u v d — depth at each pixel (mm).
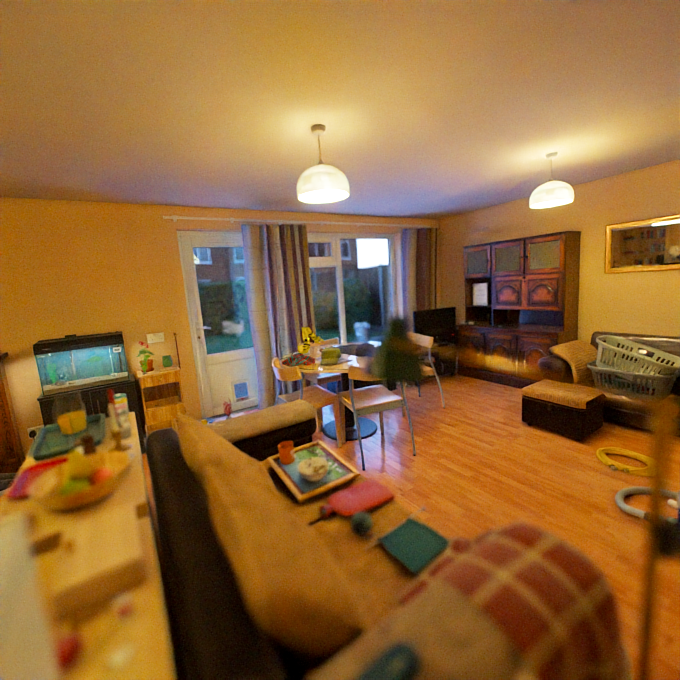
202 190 2965
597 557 1683
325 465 1701
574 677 746
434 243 5021
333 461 1810
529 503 2107
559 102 1853
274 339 3928
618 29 1307
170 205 3381
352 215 4547
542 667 686
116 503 1096
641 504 2027
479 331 4546
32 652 502
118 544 866
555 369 3339
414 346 703
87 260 3078
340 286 4694
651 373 3093
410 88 1608
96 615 755
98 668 646
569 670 727
